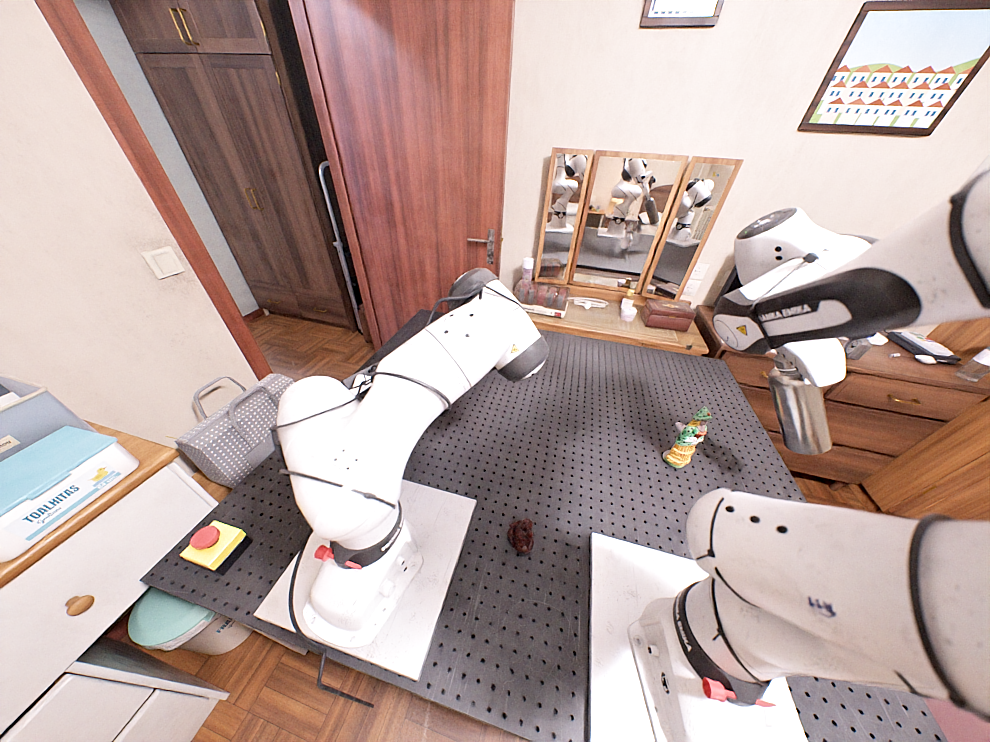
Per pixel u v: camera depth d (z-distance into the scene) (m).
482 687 0.478
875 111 1.087
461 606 0.559
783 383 0.582
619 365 1.188
